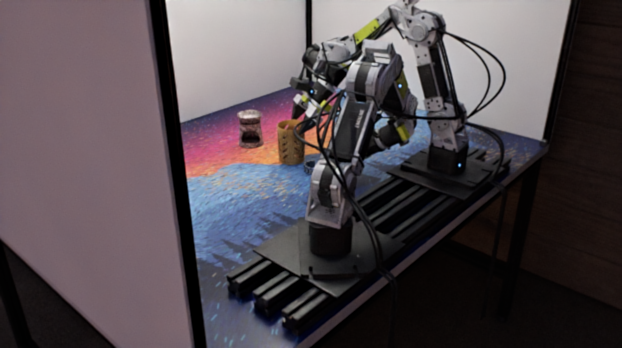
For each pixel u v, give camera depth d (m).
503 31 1.688
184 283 0.687
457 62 1.829
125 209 0.727
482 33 1.736
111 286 0.865
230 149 1.683
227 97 2.014
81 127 0.734
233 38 1.951
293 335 0.958
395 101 1.319
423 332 1.970
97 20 0.605
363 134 1.077
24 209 1.053
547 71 1.638
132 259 0.769
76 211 0.858
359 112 1.100
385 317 2.042
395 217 1.261
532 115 1.715
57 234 0.964
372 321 2.023
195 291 0.708
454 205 1.307
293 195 1.415
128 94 0.614
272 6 2.045
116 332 0.925
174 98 0.591
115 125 0.662
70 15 0.645
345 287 1.003
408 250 1.188
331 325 1.005
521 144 1.699
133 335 0.872
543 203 2.133
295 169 1.553
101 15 0.595
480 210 1.448
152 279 0.744
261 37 2.051
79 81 0.690
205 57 1.883
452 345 1.911
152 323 0.799
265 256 1.094
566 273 2.167
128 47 0.579
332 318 1.000
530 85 1.687
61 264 1.009
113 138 0.678
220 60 1.937
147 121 0.605
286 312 0.953
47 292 2.190
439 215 1.258
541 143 1.684
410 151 1.658
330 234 1.059
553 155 2.041
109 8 0.578
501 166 1.473
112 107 0.652
